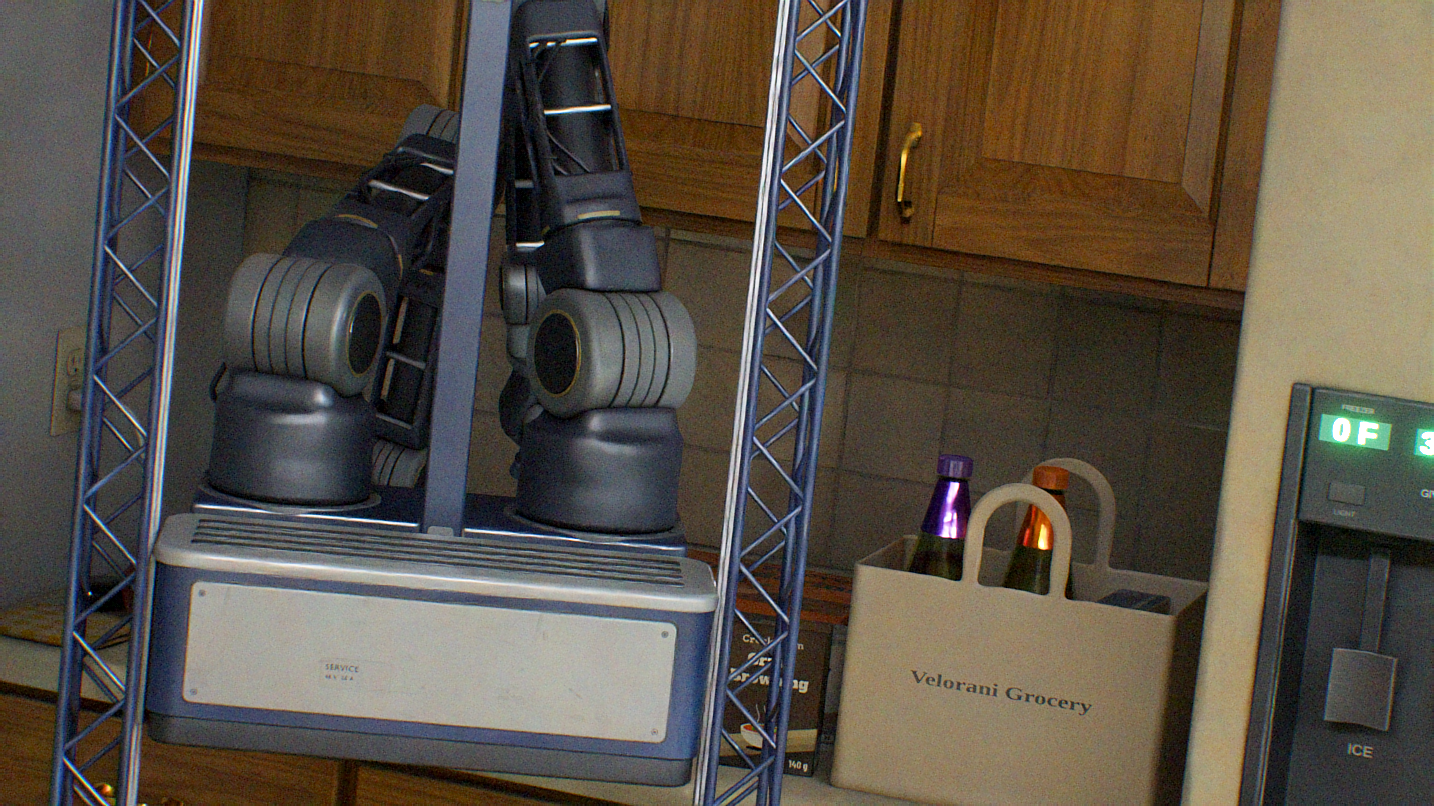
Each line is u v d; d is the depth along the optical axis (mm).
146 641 3141
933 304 4211
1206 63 3769
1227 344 4107
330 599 3122
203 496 3438
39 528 4143
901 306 4224
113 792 3910
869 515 4262
